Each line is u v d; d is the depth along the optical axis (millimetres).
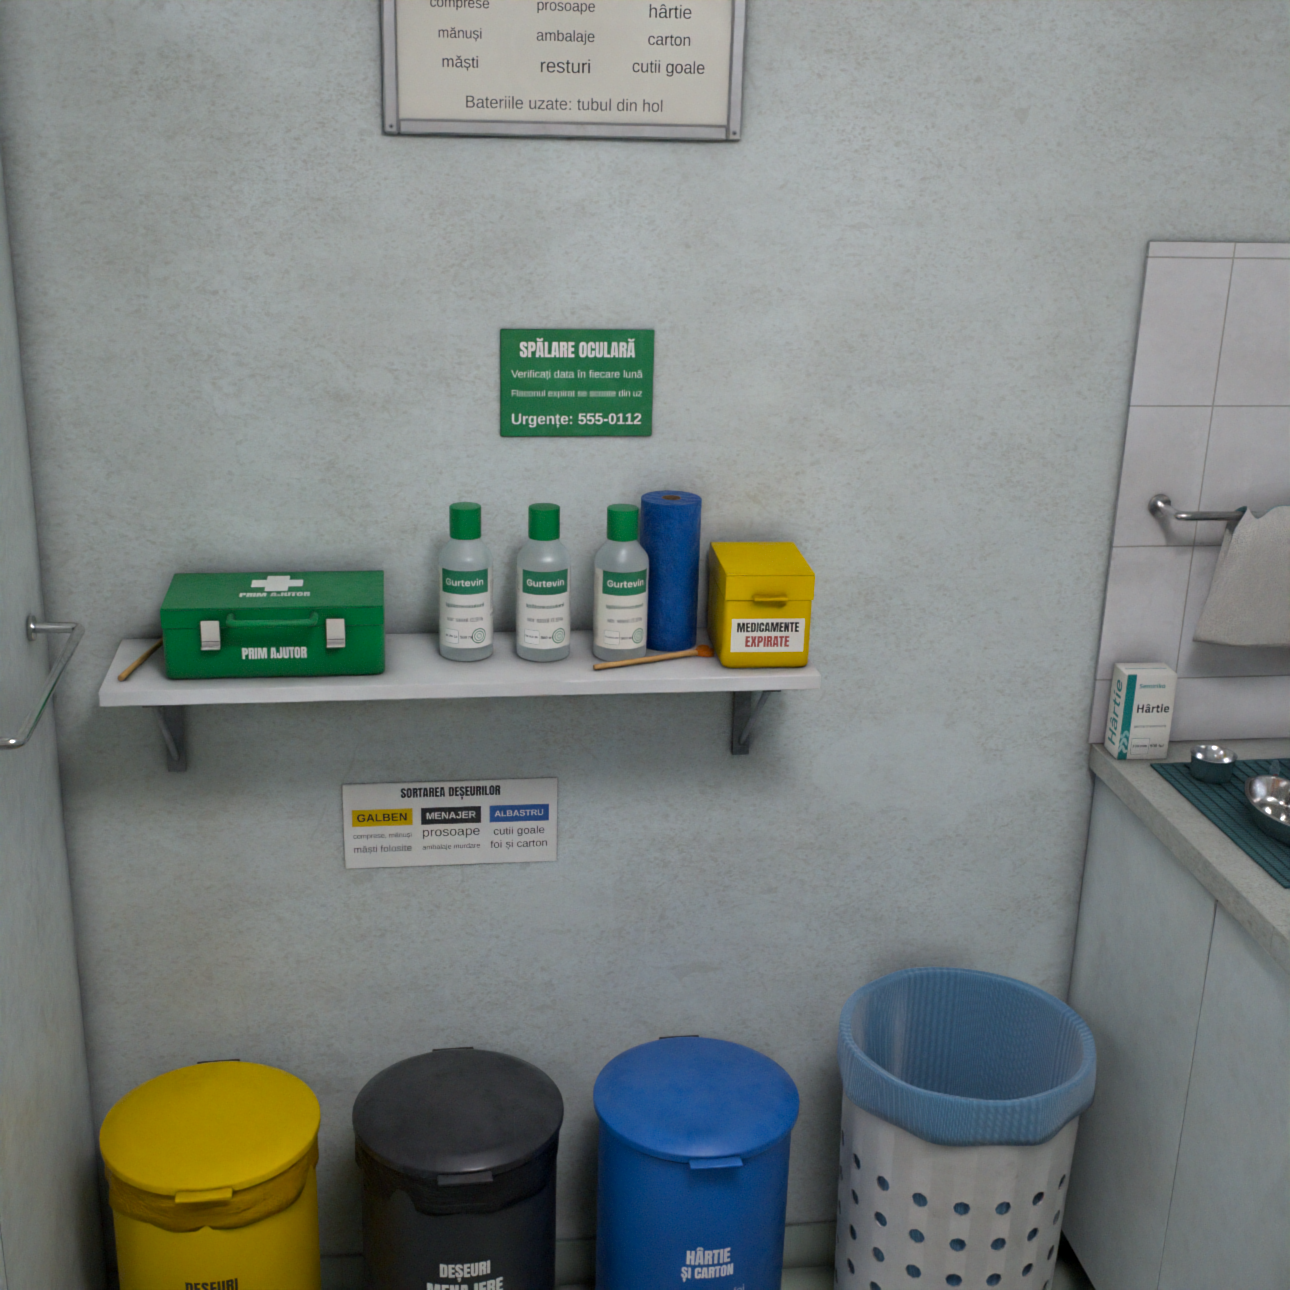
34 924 2130
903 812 2504
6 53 2005
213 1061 2426
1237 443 2374
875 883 2538
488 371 2207
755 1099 2335
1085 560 2410
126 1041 2455
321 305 2150
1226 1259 2147
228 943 2426
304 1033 2490
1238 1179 2111
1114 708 2450
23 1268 2031
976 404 2312
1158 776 2392
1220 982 2147
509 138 2115
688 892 2500
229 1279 2220
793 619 2189
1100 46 2176
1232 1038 2119
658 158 2147
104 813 2335
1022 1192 2303
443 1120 2264
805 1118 2660
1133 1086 2413
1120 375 2326
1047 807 2535
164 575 2237
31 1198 2081
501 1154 2225
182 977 2433
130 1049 2460
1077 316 2290
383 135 2093
